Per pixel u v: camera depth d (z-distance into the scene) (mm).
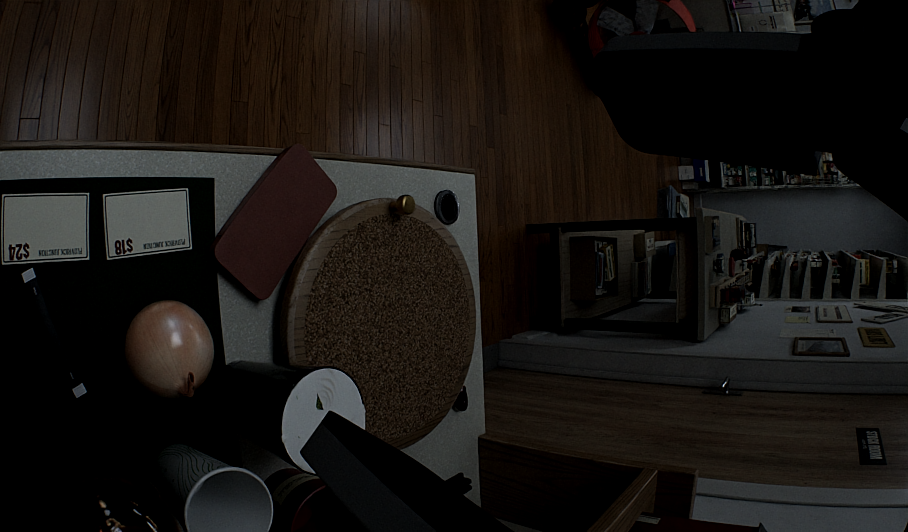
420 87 1902
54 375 304
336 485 52
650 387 1812
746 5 3091
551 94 2712
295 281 475
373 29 1701
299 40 1456
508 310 2365
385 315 564
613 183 3367
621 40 77
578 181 2942
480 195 2200
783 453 1078
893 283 3004
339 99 1599
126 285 364
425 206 666
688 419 1436
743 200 4900
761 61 57
